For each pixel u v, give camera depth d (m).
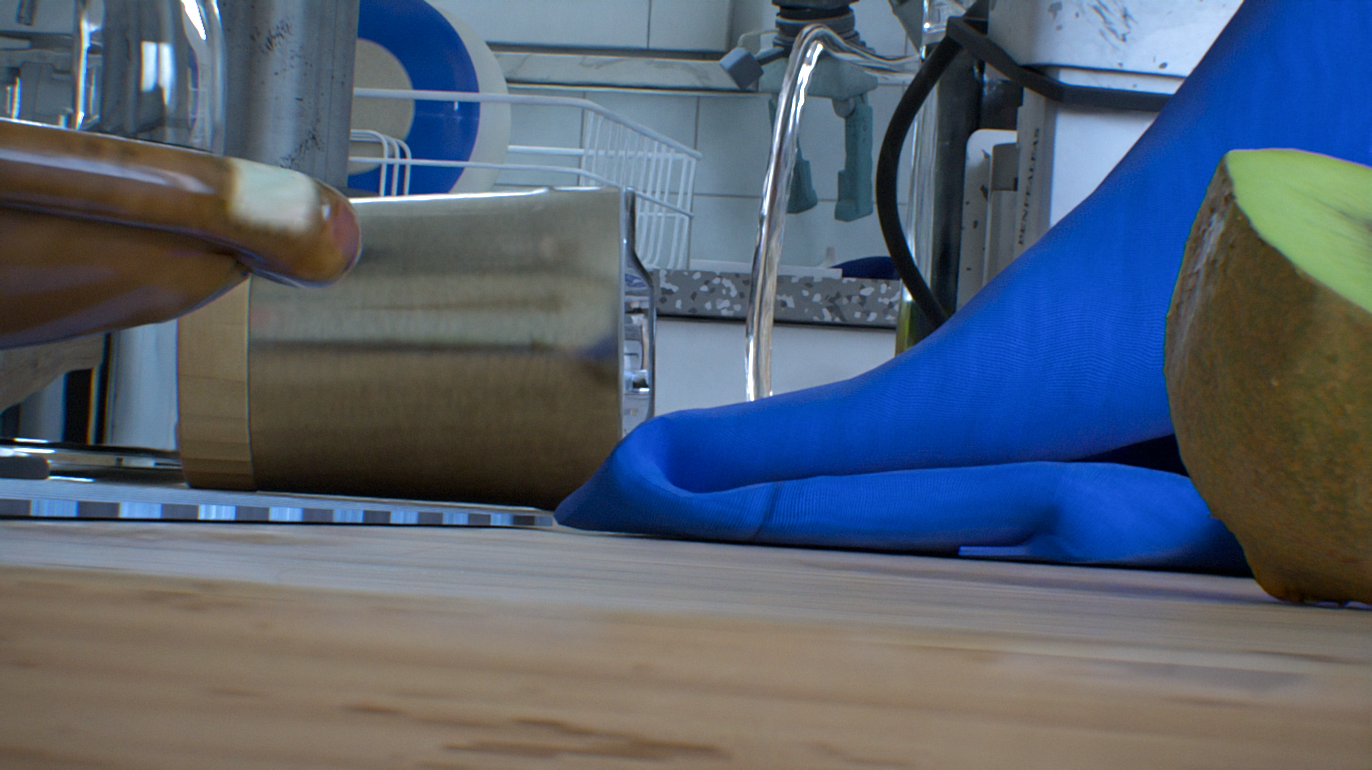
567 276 0.964
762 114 3.307
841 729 0.242
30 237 0.476
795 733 0.243
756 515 0.572
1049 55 0.763
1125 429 0.582
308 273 0.490
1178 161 0.585
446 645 0.248
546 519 0.618
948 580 0.404
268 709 0.250
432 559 0.345
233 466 0.977
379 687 0.249
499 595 0.251
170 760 0.251
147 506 0.441
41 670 0.253
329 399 0.964
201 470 0.980
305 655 0.250
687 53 3.383
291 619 0.251
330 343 0.961
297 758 0.250
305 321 0.962
